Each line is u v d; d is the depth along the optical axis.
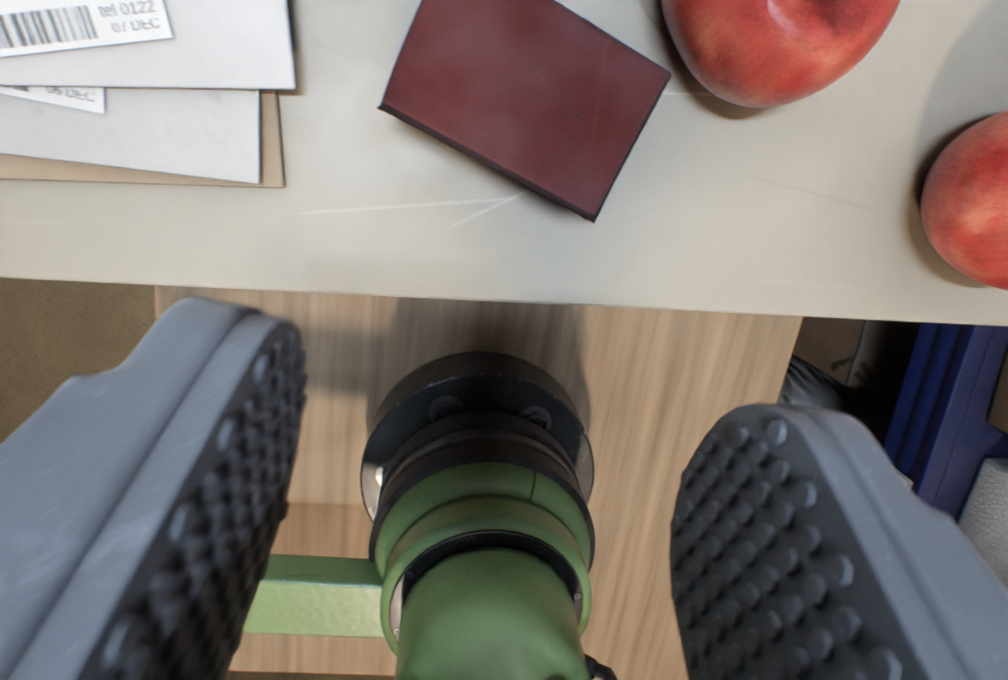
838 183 0.239
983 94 0.233
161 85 0.192
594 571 0.523
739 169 0.233
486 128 0.171
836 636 0.053
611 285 0.244
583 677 0.255
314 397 0.445
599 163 0.177
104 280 0.225
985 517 0.573
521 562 0.287
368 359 0.439
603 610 0.539
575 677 0.251
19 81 0.188
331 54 0.207
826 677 0.053
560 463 0.367
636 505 0.504
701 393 0.475
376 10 0.204
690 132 0.227
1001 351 0.547
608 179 0.179
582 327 0.447
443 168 0.223
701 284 0.248
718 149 0.230
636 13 0.212
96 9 0.181
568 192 0.179
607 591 0.532
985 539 0.571
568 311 0.442
